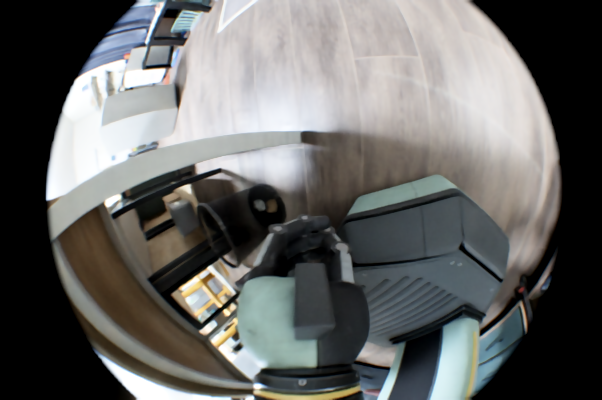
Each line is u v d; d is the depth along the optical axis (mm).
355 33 232
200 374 141
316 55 320
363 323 65
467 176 239
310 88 381
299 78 381
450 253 131
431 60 171
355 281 235
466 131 201
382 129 334
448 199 161
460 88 160
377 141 354
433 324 163
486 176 196
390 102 293
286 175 555
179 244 800
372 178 400
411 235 185
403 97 268
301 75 373
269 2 238
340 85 337
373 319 253
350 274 113
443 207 164
